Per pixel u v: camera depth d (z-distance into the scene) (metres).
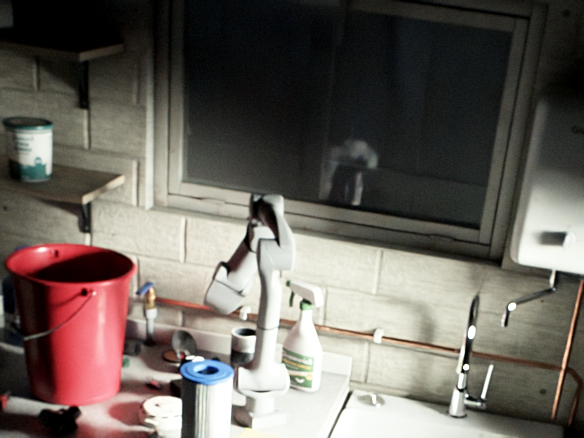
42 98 2.406
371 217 2.463
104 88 2.371
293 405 2.402
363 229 2.480
